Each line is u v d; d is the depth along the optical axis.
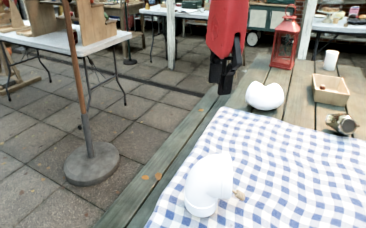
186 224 0.663
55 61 4.434
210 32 0.512
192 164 0.851
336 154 0.902
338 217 0.677
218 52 0.481
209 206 0.651
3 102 3.096
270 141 0.973
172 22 3.657
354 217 0.679
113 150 2.148
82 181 1.876
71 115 2.809
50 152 2.250
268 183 0.786
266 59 1.822
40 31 2.557
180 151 1.484
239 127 1.059
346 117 0.954
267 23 4.739
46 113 2.852
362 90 1.362
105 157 2.063
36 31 2.518
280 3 4.598
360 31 2.706
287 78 1.515
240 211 0.698
